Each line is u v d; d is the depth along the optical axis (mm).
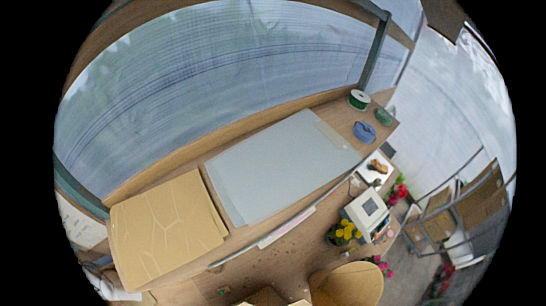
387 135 488
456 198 713
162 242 204
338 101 568
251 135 415
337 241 595
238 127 382
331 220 778
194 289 452
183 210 257
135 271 131
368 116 539
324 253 666
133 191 254
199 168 338
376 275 336
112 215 186
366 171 1235
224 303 442
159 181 299
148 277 139
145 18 81
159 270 162
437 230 877
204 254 227
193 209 263
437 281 750
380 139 468
